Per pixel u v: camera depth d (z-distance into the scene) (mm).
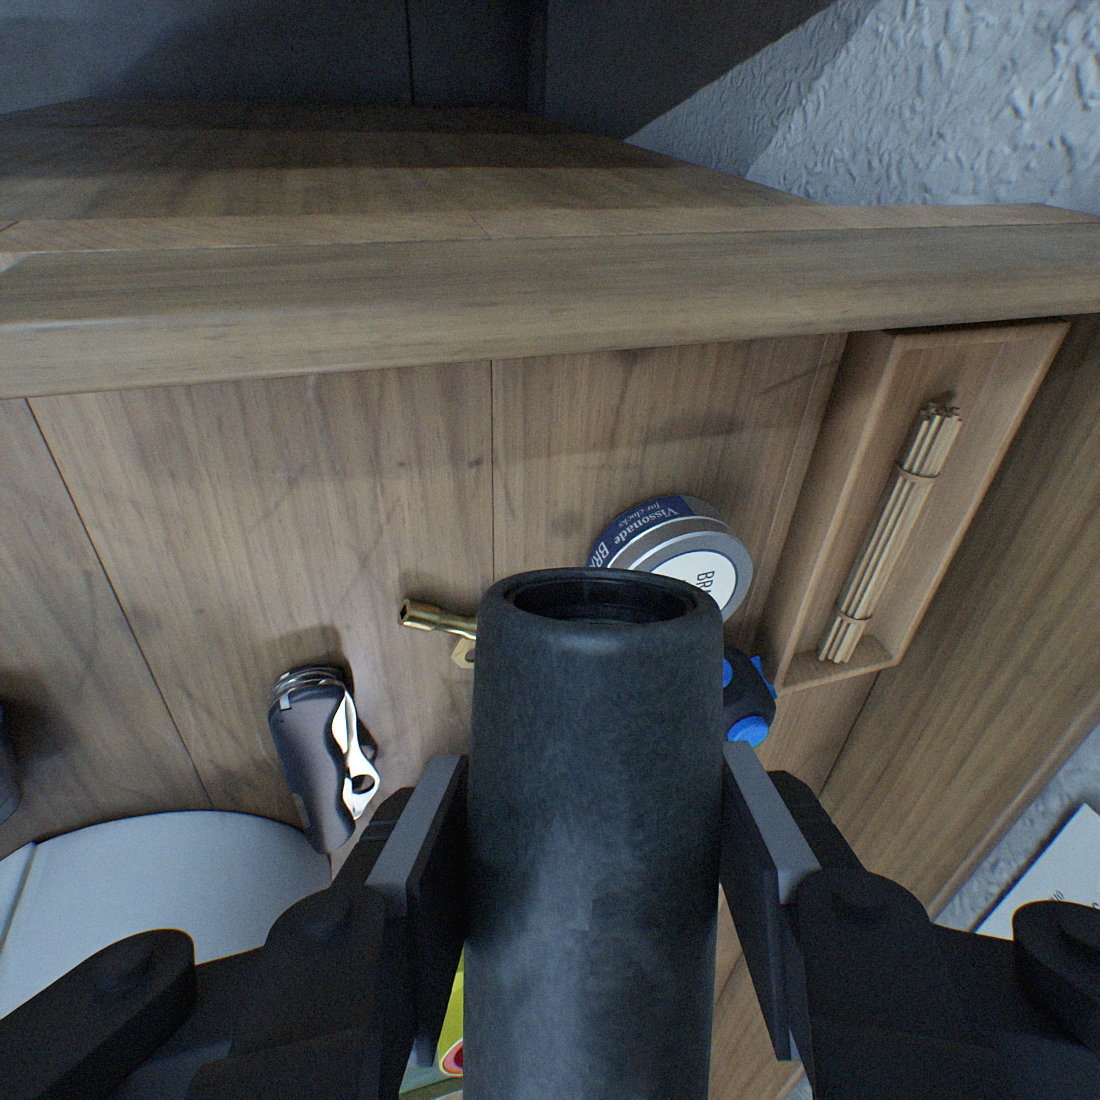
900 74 340
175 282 133
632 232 189
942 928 67
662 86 585
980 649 307
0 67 781
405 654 255
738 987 606
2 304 119
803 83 410
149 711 233
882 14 346
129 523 192
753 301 154
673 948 82
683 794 81
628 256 165
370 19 859
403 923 74
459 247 166
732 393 231
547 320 141
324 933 65
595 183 387
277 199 310
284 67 861
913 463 259
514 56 931
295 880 276
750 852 79
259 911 253
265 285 134
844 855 80
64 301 121
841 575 304
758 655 317
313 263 149
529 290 138
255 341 126
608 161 477
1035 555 275
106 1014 58
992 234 210
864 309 165
